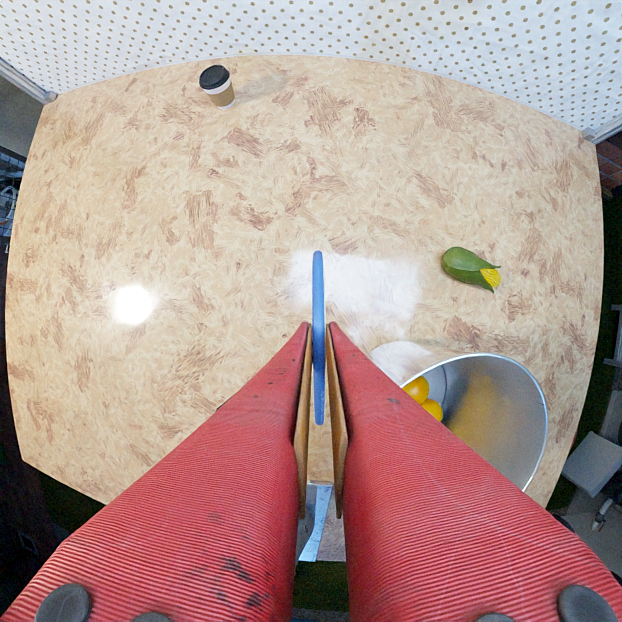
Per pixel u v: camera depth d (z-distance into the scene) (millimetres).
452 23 337
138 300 553
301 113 518
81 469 591
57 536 1659
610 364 1268
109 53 436
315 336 115
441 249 521
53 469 600
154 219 543
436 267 524
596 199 489
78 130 541
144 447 572
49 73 446
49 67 426
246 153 528
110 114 535
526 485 250
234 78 519
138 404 566
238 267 540
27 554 1673
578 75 332
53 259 561
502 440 328
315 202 528
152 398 563
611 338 1321
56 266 561
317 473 555
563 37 272
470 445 392
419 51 436
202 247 541
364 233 527
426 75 498
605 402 1353
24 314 575
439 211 518
